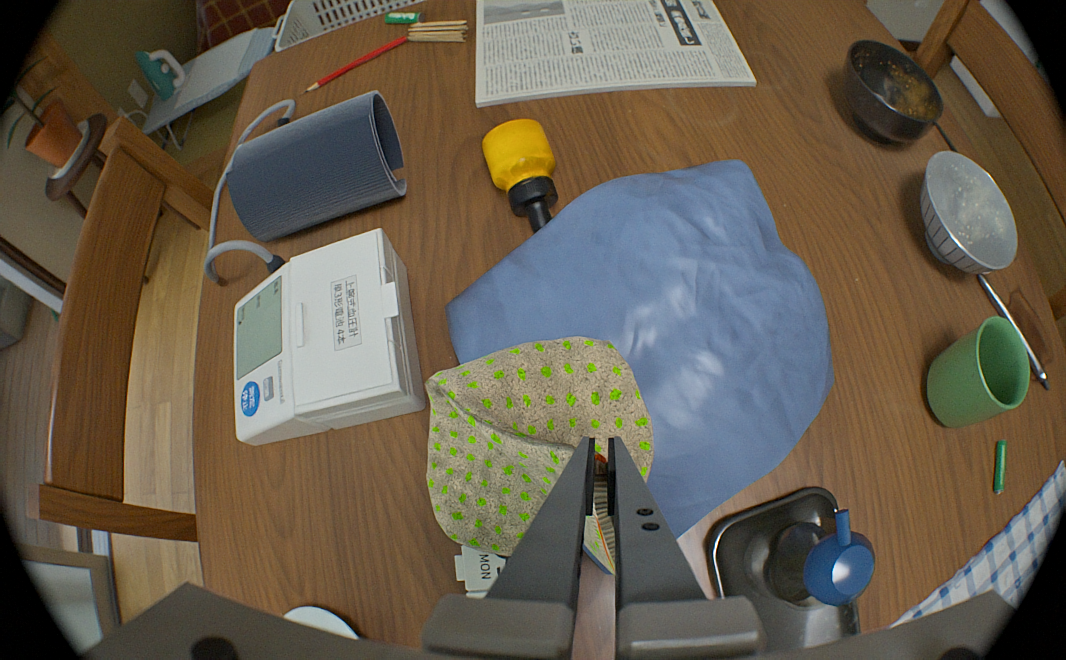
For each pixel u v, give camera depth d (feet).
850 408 1.015
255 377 1.078
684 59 1.451
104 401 1.034
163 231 4.624
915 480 0.917
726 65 1.427
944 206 1.119
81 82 3.221
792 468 0.988
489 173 1.374
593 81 1.443
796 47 1.477
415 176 1.404
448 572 0.995
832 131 1.317
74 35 3.224
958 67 4.209
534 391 0.823
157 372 3.931
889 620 0.796
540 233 1.111
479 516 0.928
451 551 1.013
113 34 3.967
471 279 1.255
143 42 4.648
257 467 1.129
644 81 1.424
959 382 0.813
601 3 1.610
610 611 0.926
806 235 1.195
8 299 4.251
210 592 0.170
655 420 0.865
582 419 0.843
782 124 1.342
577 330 0.944
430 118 1.490
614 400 0.839
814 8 1.572
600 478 0.507
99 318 1.070
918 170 1.234
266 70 1.768
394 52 1.660
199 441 1.172
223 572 1.024
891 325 1.072
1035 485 0.809
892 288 1.108
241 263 1.377
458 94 1.517
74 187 3.590
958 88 4.203
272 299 1.114
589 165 1.347
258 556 1.038
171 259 4.435
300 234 1.383
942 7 1.242
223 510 1.091
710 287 0.921
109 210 1.147
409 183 1.397
